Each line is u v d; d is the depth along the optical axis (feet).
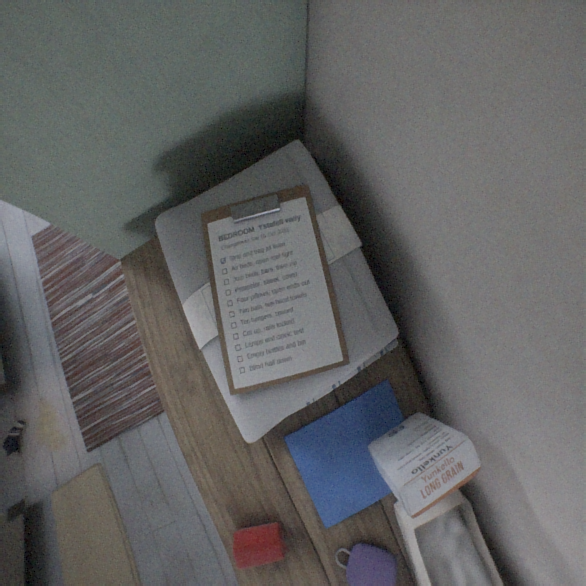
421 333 1.436
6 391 4.011
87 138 1.104
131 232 1.921
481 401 1.035
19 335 4.410
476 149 0.635
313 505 1.440
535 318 0.642
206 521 3.863
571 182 0.462
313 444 1.493
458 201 0.792
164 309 1.647
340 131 1.403
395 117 0.913
